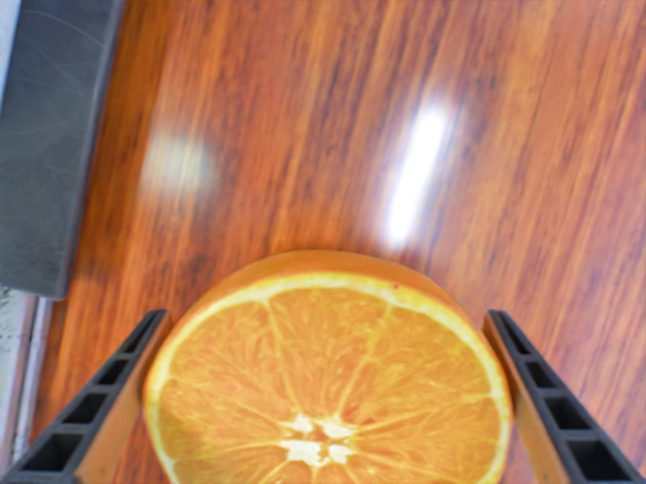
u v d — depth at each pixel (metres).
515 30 0.162
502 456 0.096
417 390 0.092
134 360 0.100
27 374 0.173
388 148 0.168
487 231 0.170
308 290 0.085
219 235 0.173
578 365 0.175
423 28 0.162
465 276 0.172
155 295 0.176
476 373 0.089
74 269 0.176
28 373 0.173
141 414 0.182
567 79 0.163
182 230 0.173
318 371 0.091
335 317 0.087
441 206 0.170
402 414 0.094
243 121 0.168
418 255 0.172
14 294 0.157
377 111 0.166
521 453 0.180
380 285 0.084
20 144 0.145
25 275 0.150
